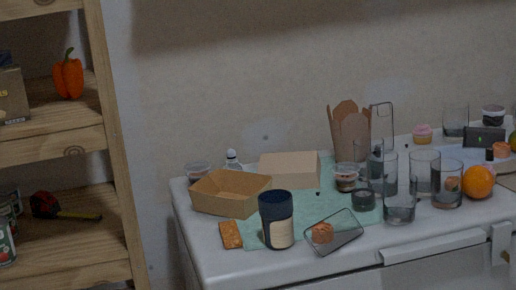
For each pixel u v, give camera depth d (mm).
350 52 2307
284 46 2252
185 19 2155
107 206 2092
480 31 2386
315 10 2235
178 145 2282
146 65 2175
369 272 1751
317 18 2245
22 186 2211
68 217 2050
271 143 2351
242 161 2349
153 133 2251
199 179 2072
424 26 2335
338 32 2276
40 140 1702
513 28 2410
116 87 2177
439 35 2357
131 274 1872
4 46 2061
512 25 2406
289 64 2275
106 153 2238
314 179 2016
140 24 2130
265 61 2254
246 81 2262
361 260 1729
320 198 1967
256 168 2196
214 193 2041
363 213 1865
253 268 1682
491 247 1813
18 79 1703
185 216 1955
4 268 1815
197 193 1930
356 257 1723
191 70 2211
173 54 2182
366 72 2343
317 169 2049
